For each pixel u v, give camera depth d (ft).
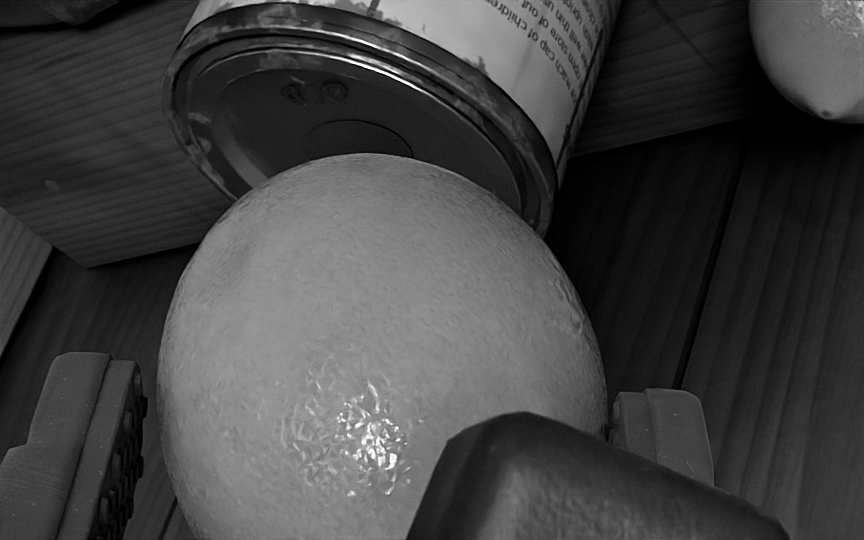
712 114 2.095
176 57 1.571
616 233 2.161
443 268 0.739
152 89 2.409
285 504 0.716
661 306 2.041
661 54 2.029
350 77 1.512
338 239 0.744
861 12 1.556
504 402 0.724
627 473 0.334
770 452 1.822
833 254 1.914
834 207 1.951
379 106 1.564
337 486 0.708
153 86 2.401
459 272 0.741
